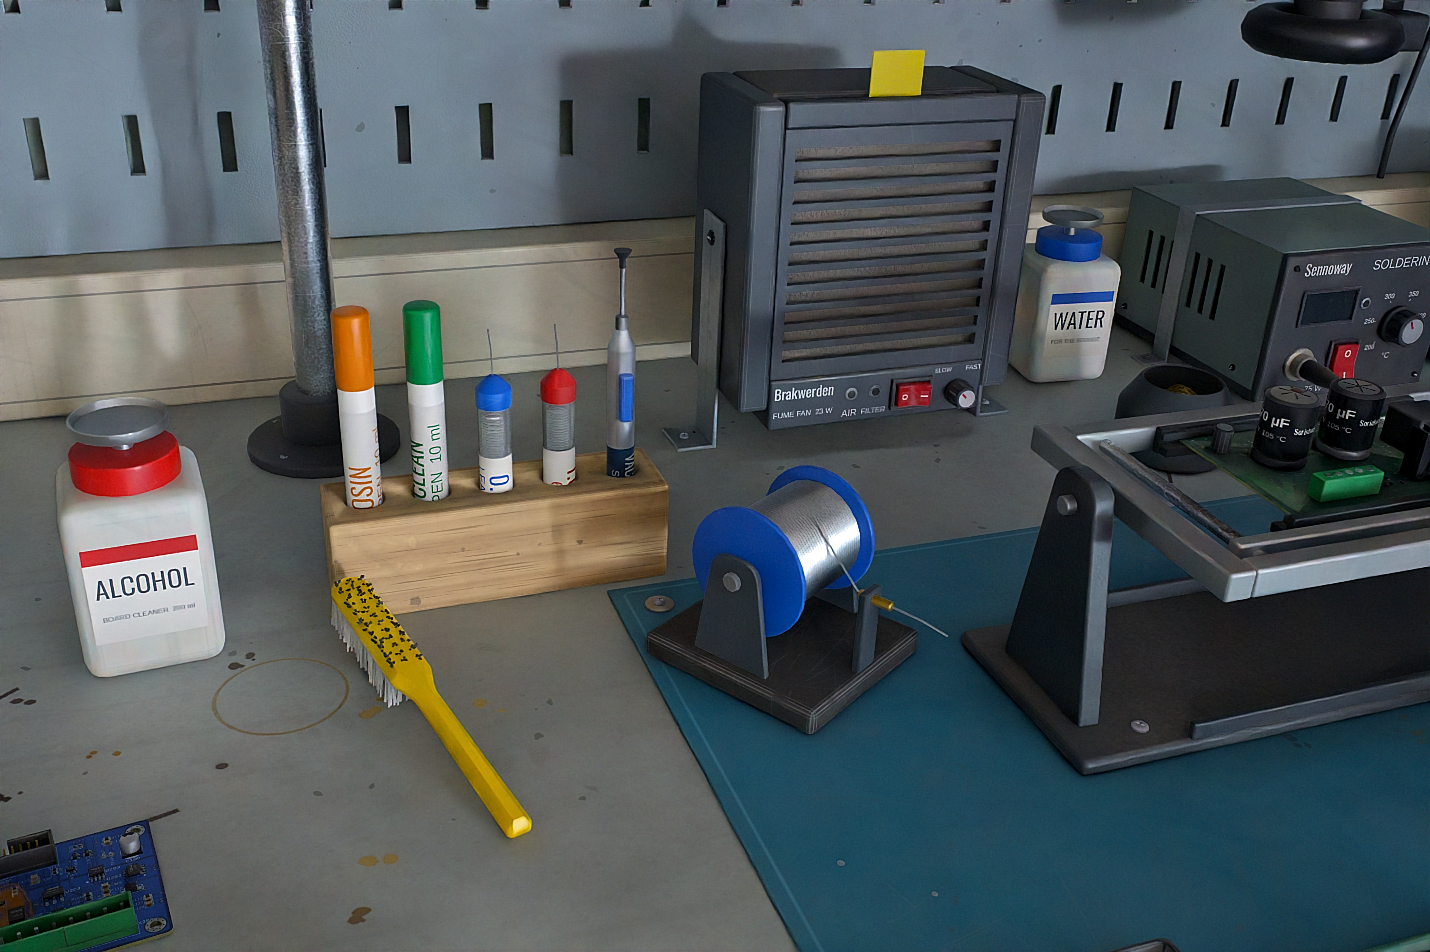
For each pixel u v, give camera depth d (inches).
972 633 24.36
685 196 36.01
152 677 22.91
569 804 20.51
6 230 30.89
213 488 28.92
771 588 22.26
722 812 20.49
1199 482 31.07
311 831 19.77
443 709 21.25
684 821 20.28
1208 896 19.19
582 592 25.84
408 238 33.79
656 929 18.36
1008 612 25.63
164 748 21.29
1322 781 21.55
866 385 30.84
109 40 29.94
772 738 21.96
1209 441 23.64
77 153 30.70
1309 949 18.37
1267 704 22.26
